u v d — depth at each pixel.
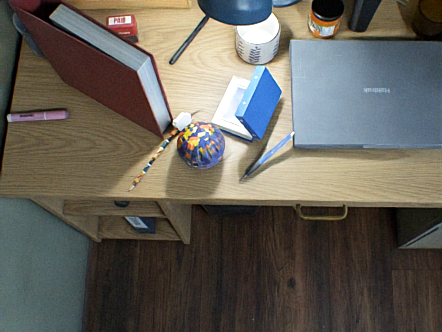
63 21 0.868
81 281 1.714
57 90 1.139
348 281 1.741
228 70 1.148
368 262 1.759
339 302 1.721
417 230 1.568
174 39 1.172
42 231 1.377
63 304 1.540
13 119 1.106
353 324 1.700
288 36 1.171
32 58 1.163
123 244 1.786
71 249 1.613
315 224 1.799
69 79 1.095
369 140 1.067
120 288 1.742
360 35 1.170
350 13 1.187
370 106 1.089
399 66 1.115
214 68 1.150
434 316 1.703
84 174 1.082
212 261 1.766
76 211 1.402
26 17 0.883
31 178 1.081
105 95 1.047
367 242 1.779
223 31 1.177
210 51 1.162
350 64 1.118
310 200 1.062
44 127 1.114
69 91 1.138
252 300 1.727
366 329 1.694
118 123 1.114
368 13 1.092
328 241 1.781
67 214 1.406
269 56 1.126
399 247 1.754
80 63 0.947
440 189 1.064
